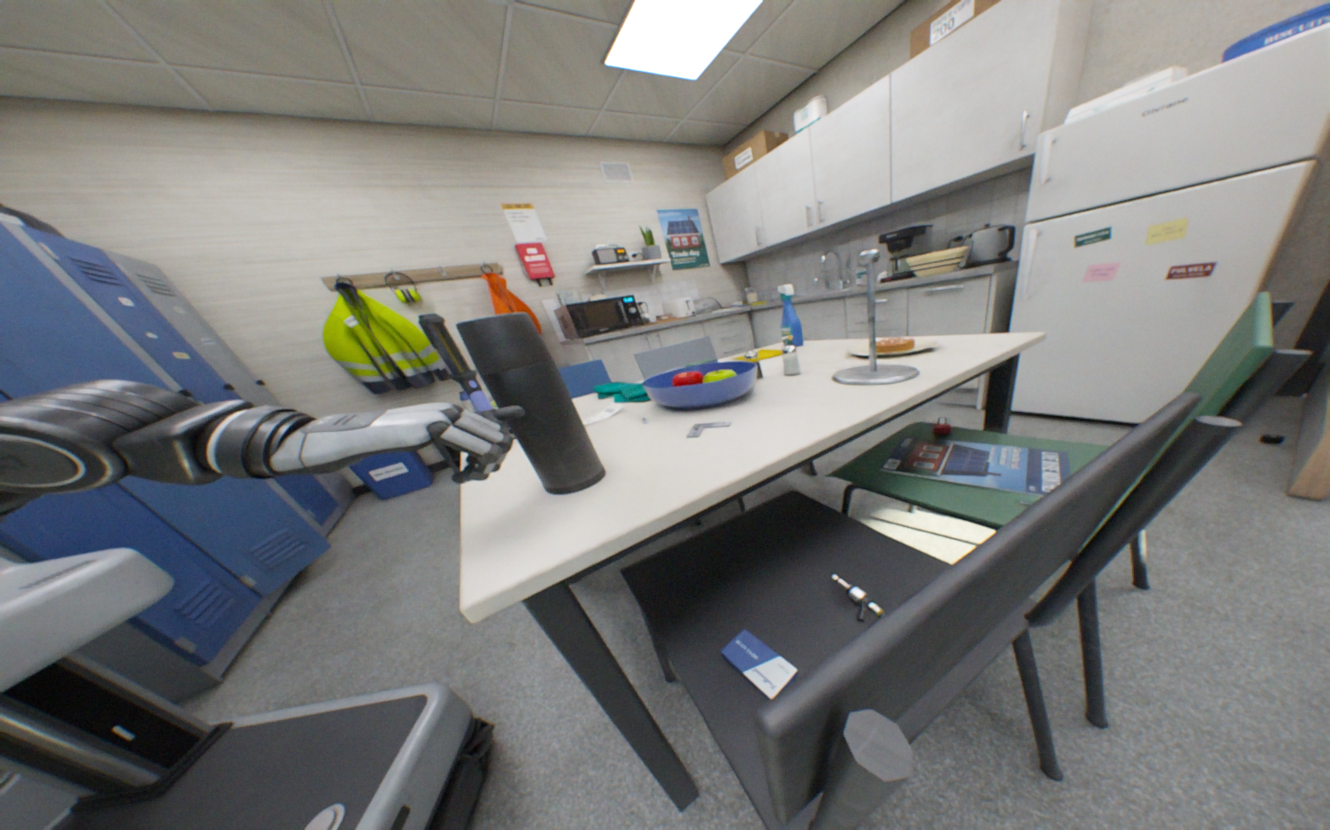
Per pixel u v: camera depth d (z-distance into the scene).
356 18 1.315
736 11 1.587
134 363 1.081
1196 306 1.123
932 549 0.971
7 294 0.900
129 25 1.195
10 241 0.931
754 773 0.308
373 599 1.200
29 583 0.364
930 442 0.828
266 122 1.699
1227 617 0.677
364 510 1.988
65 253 1.209
